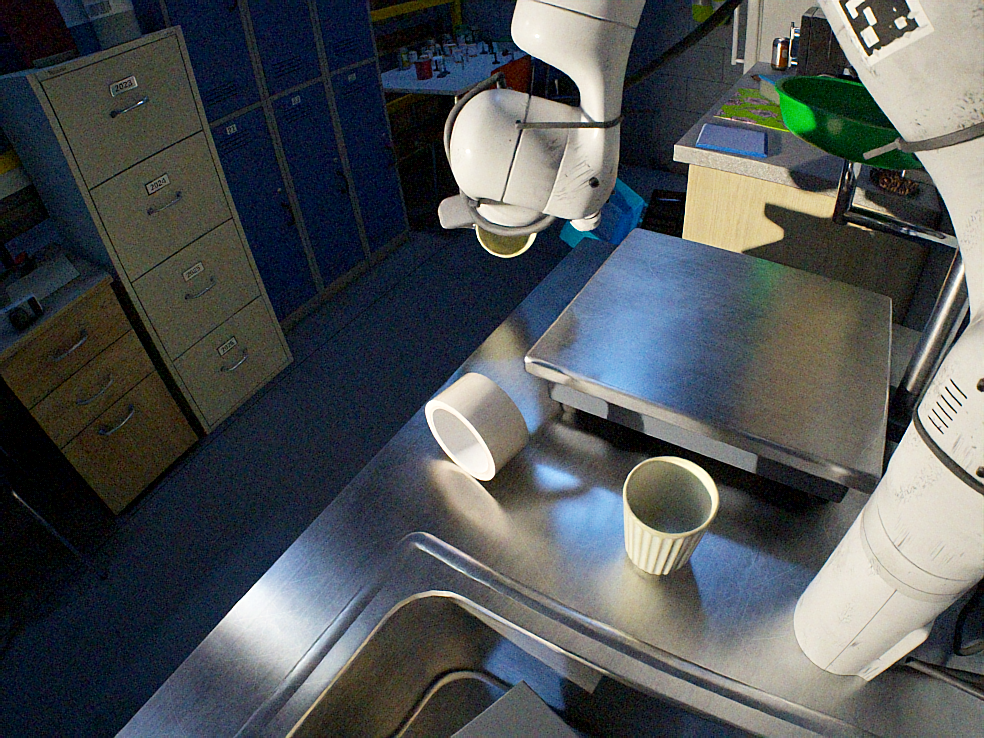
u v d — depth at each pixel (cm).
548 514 51.2
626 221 264.2
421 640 49.4
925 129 20.1
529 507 51.9
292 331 230.2
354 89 216.2
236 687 39.1
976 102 17.4
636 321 58.3
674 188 306.7
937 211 92.8
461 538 49.9
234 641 42.4
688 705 36.2
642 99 304.8
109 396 146.1
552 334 57.7
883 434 43.6
